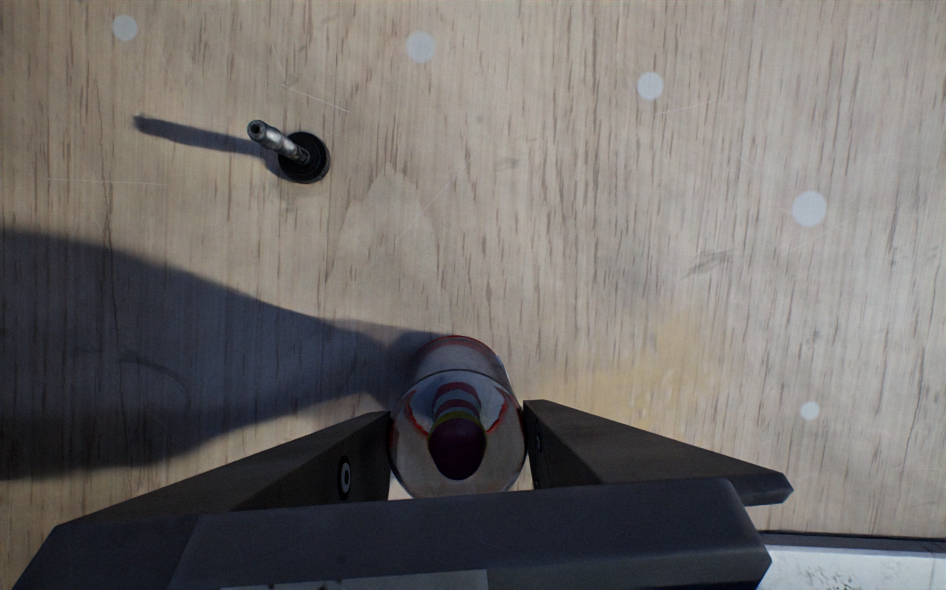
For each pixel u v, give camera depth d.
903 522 0.199
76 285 0.176
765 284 0.186
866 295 0.188
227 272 0.177
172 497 0.060
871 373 0.191
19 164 0.170
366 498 0.110
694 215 0.182
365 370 0.183
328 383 0.183
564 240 0.181
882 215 0.185
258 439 0.185
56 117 0.169
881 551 0.189
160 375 0.181
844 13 0.176
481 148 0.176
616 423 0.091
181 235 0.175
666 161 0.179
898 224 0.185
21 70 0.167
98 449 0.183
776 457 0.194
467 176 0.177
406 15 0.170
